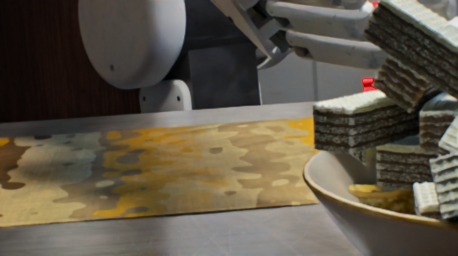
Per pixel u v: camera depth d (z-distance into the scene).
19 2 2.680
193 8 1.101
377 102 0.355
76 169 0.671
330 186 0.378
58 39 2.700
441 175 0.283
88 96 2.726
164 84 1.147
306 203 0.543
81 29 1.167
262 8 0.452
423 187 0.324
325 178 0.380
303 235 0.485
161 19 1.061
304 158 0.663
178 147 0.729
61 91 2.721
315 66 2.888
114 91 2.727
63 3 2.685
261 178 0.611
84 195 0.593
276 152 0.689
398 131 0.365
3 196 0.603
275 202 0.550
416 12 0.342
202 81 1.129
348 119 0.345
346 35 0.420
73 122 0.882
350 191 0.376
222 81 1.146
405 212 0.368
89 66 2.714
